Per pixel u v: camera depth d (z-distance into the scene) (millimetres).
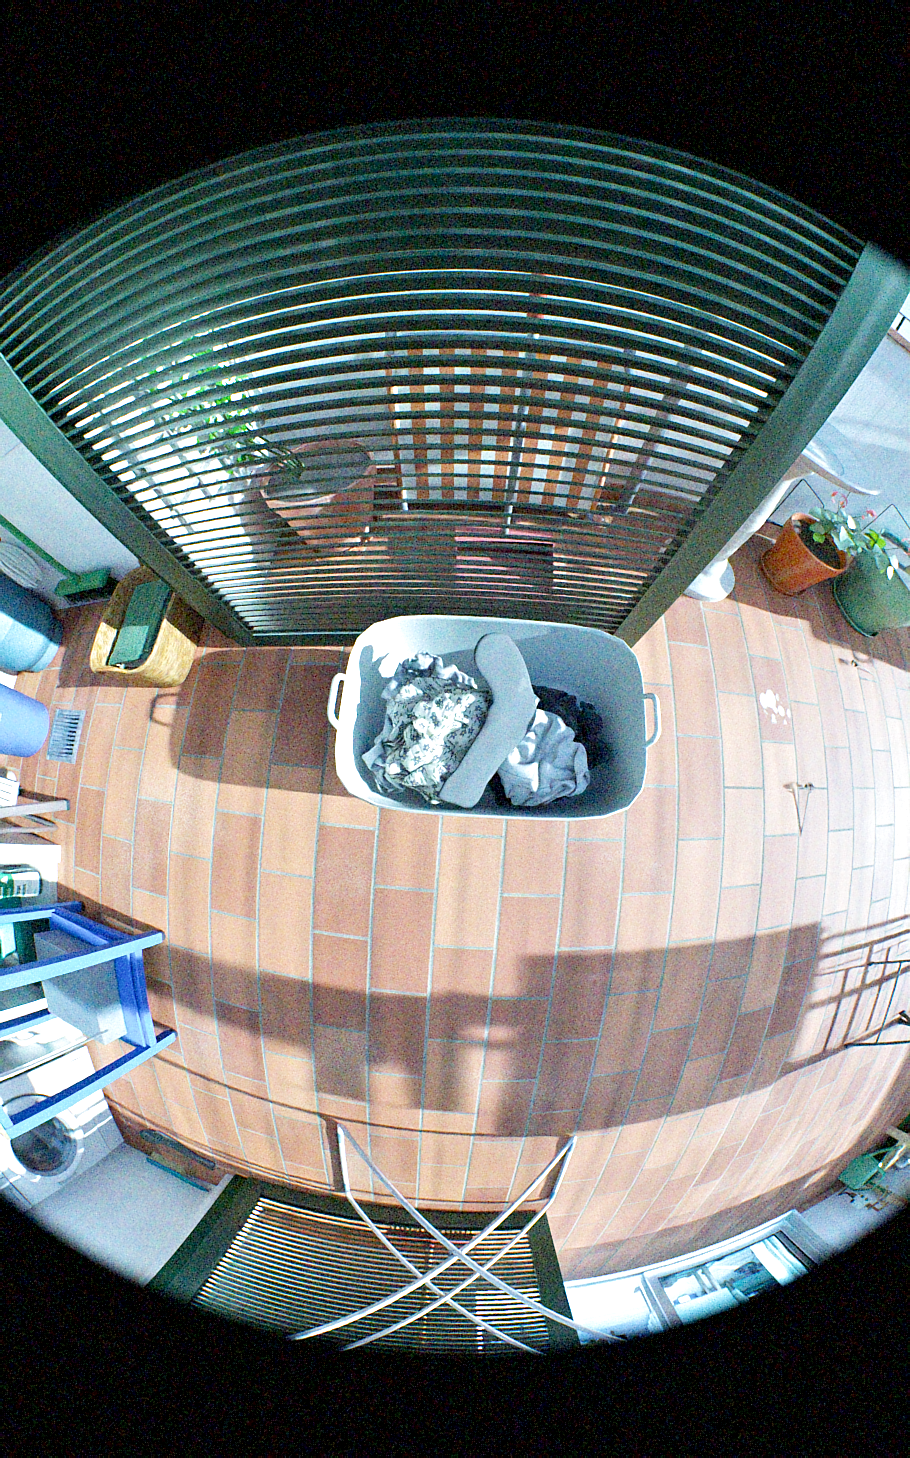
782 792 911
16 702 805
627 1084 727
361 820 904
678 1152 628
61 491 522
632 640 877
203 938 827
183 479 399
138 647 846
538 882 871
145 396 241
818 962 784
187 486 615
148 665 805
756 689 980
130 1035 611
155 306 128
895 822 875
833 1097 605
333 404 321
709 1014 771
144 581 927
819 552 864
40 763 929
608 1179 612
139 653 841
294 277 149
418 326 232
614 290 160
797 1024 734
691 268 108
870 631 997
